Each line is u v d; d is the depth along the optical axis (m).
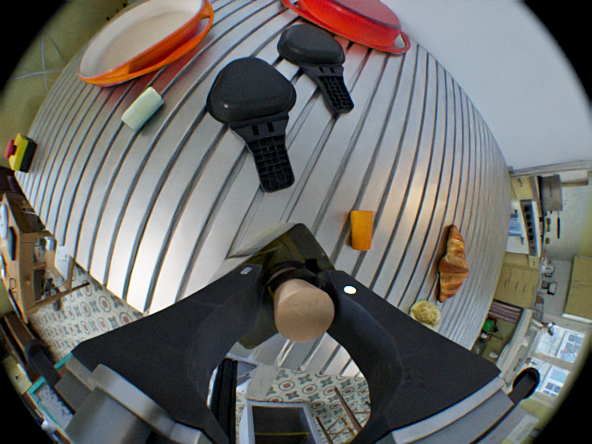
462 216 0.312
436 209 0.281
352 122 0.238
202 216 0.199
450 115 0.302
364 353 0.055
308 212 0.226
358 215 0.215
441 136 0.287
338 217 0.235
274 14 0.204
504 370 0.737
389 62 0.258
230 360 0.462
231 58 0.195
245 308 0.070
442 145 0.287
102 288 0.737
